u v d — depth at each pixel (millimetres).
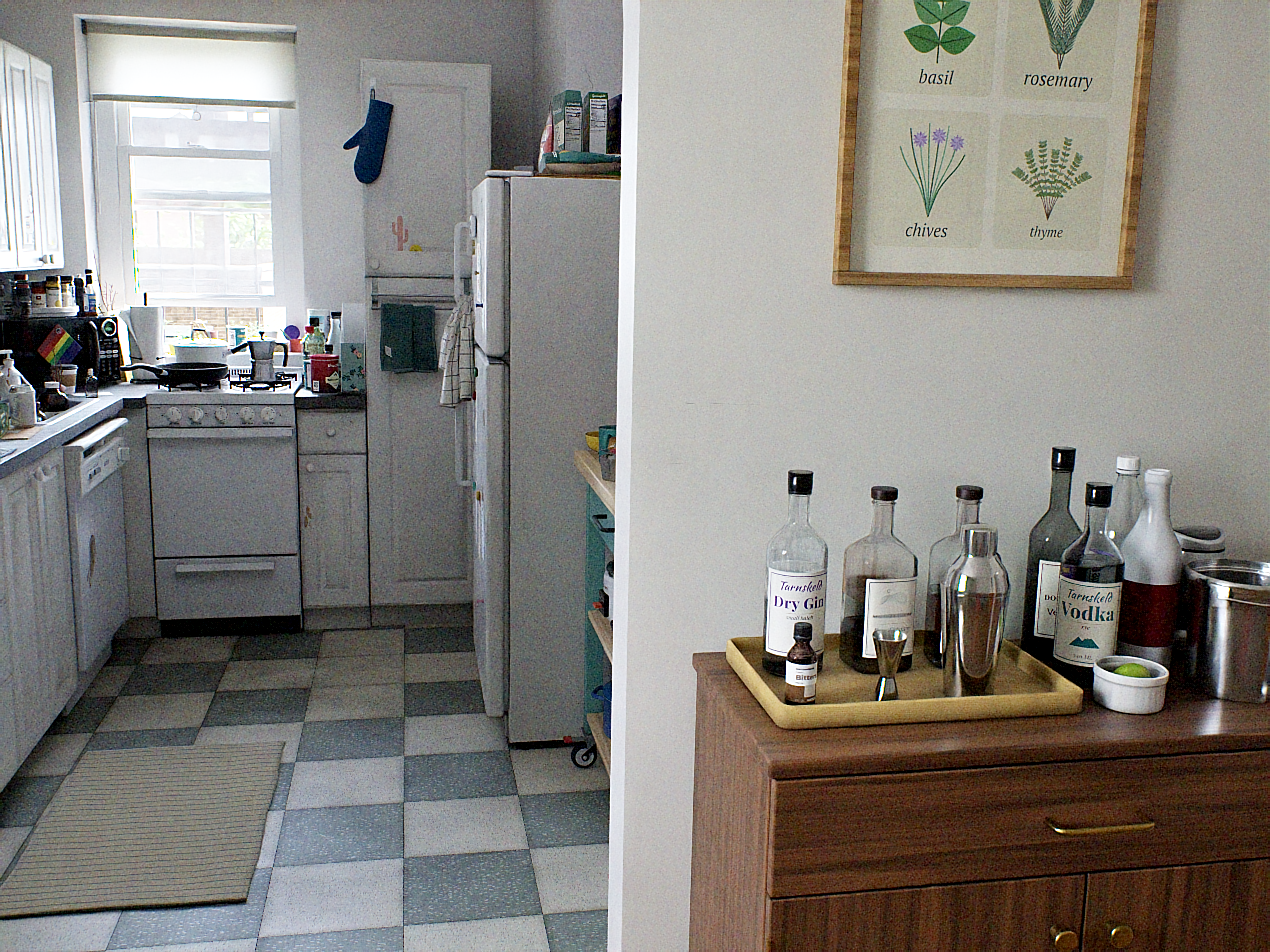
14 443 3275
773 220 1655
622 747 1773
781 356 1691
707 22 1591
